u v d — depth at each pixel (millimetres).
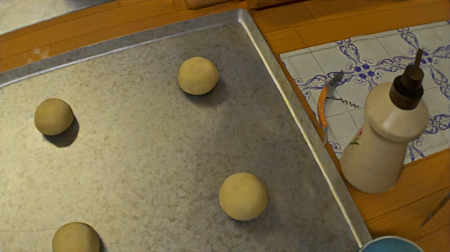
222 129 541
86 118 553
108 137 536
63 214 476
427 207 476
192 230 466
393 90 380
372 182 460
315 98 568
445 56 617
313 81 585
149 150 525
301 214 475
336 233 461
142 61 609
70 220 472
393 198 485
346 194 472
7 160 517
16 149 527
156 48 624
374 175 452
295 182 498
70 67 606
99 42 608
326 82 584
